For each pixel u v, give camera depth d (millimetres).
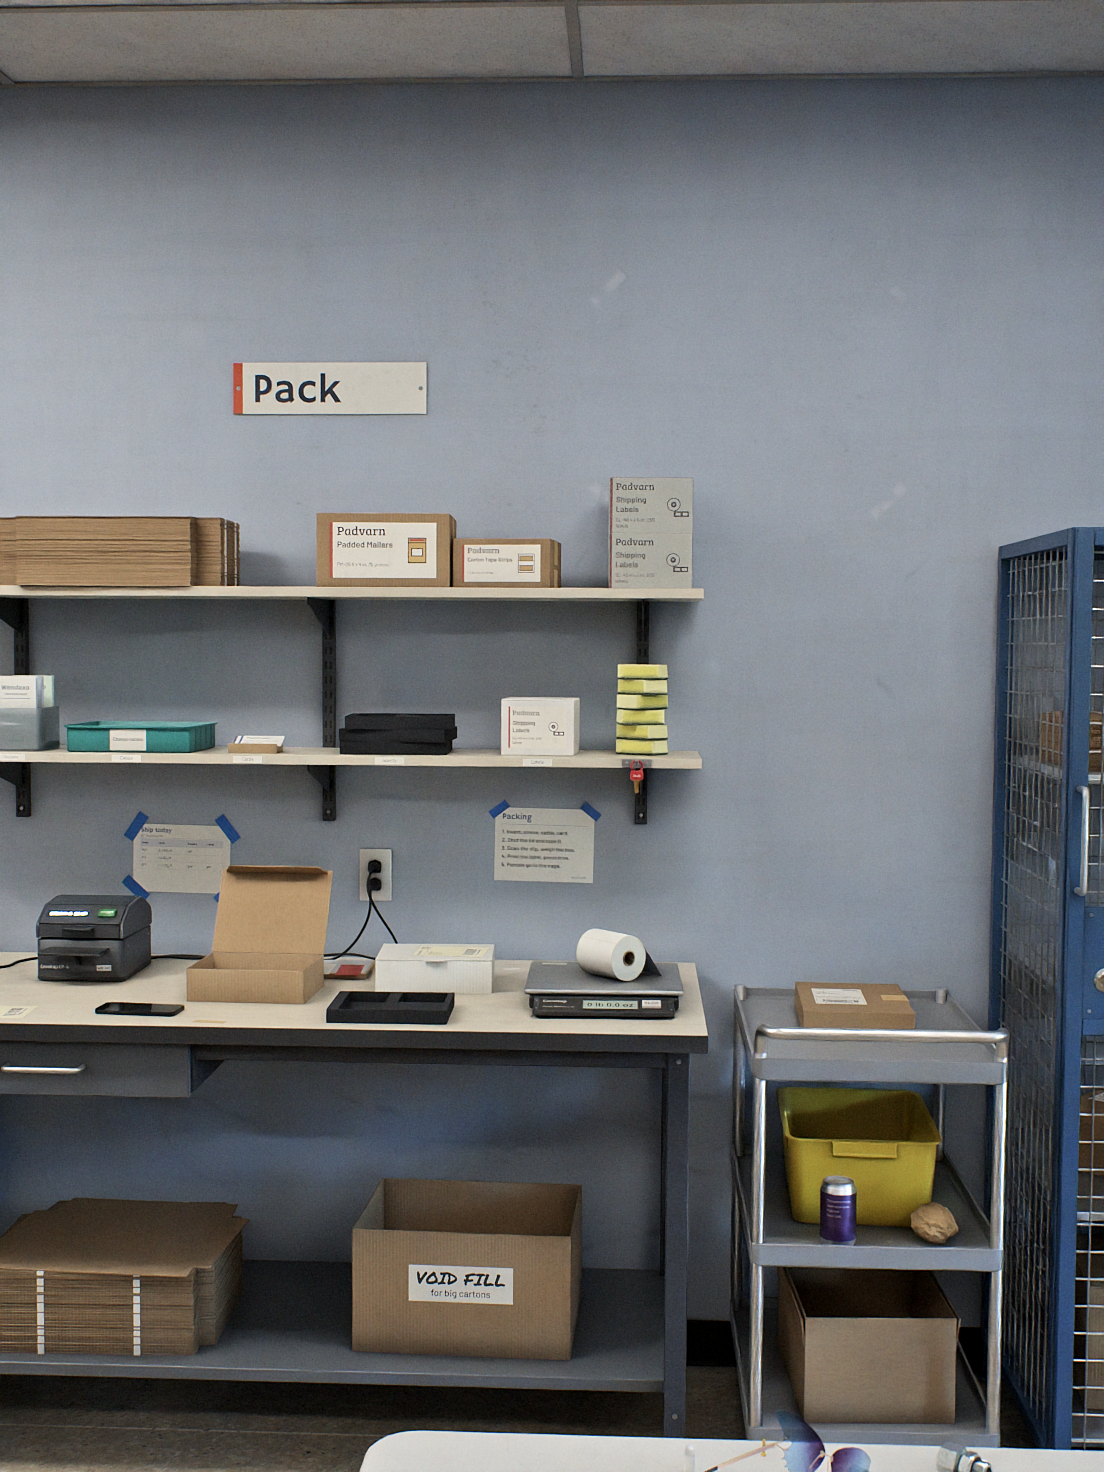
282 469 3775
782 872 3773
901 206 3673
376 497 3768
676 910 3790
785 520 3726
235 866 3542
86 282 3772
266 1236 3882
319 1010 3262
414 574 3518
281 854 3827
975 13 3296
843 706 3744
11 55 3569
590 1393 3696
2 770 3704
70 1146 3893
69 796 3844
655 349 3718
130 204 3757
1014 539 3703
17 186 3767
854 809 3756
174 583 3515
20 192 3768
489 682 3780
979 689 3726
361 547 3516
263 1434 3495
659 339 3716
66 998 3357
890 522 3714
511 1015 3229
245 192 3742
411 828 3809
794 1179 3308
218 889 3837
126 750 3569
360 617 3786
